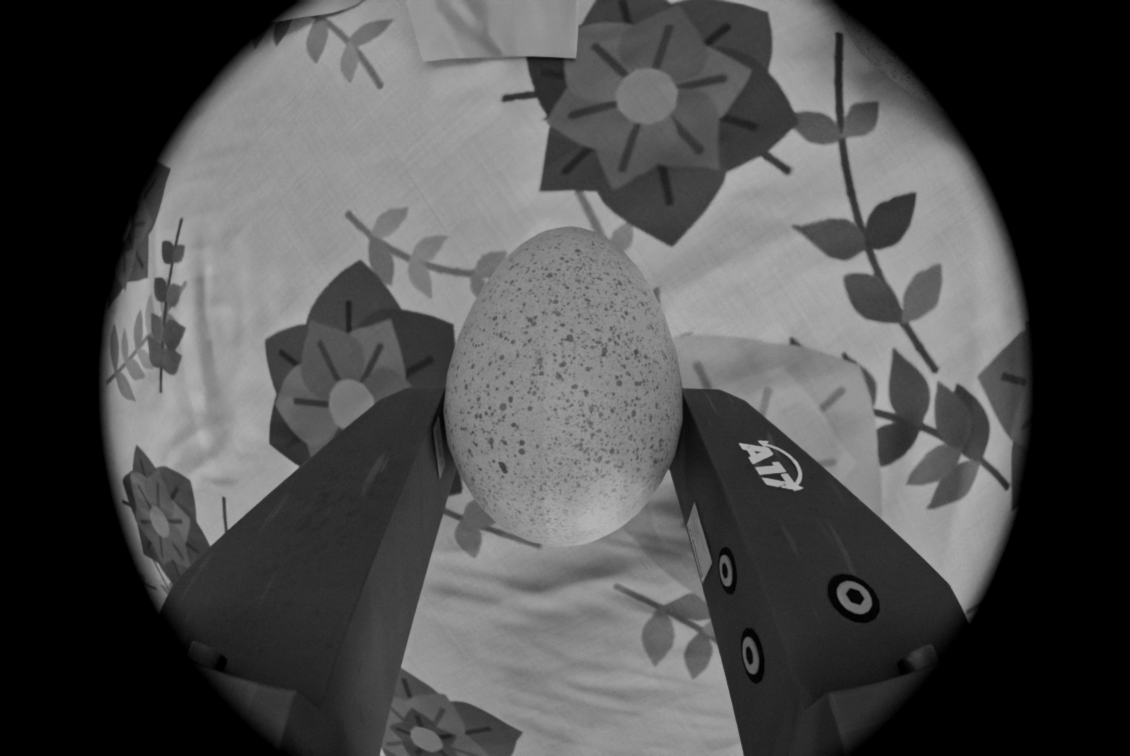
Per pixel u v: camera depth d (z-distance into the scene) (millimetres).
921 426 116
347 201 138
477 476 84
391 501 71
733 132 115
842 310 116
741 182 117
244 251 149
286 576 58
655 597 139
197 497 172
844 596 56
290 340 150
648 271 125
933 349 113
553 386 75
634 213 123
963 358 111
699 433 88
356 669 53
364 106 133
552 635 148
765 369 123
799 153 112
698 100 115
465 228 133
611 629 144
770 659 53
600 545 140
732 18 109
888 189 109
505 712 158
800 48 107
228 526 171
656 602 139
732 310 122
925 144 104
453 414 86
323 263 143
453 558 150
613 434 76
